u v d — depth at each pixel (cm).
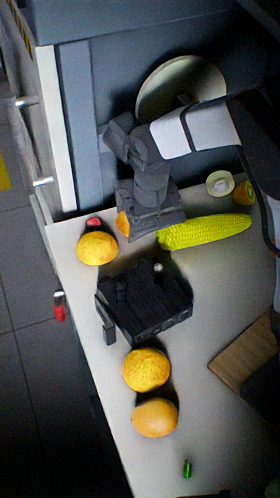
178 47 93.0
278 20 67.2
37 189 153.4
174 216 92.2
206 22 91.2
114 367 83.7
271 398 78.0
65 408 172.6
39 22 77.0
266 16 68.5
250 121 54.9
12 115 96.1
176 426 77.7
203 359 84.5
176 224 96.1
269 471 73.5
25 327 192.0
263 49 99.9
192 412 79.0
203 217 97.4
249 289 93.0
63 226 102.8
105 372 83.2
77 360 183.5
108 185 112.1
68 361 183.3
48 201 141.0
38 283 204.4
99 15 79.4
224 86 93.1
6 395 175.6
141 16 82.0
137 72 93.8
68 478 158.8
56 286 203.4
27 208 229.8
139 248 99.1
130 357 81.5
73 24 79.0
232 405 79.6
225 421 78.1
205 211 105.0
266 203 106.2
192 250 98.7
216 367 82.3
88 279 94.7
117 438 76.6
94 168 102.2
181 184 120.1
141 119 91.7
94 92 93.7
